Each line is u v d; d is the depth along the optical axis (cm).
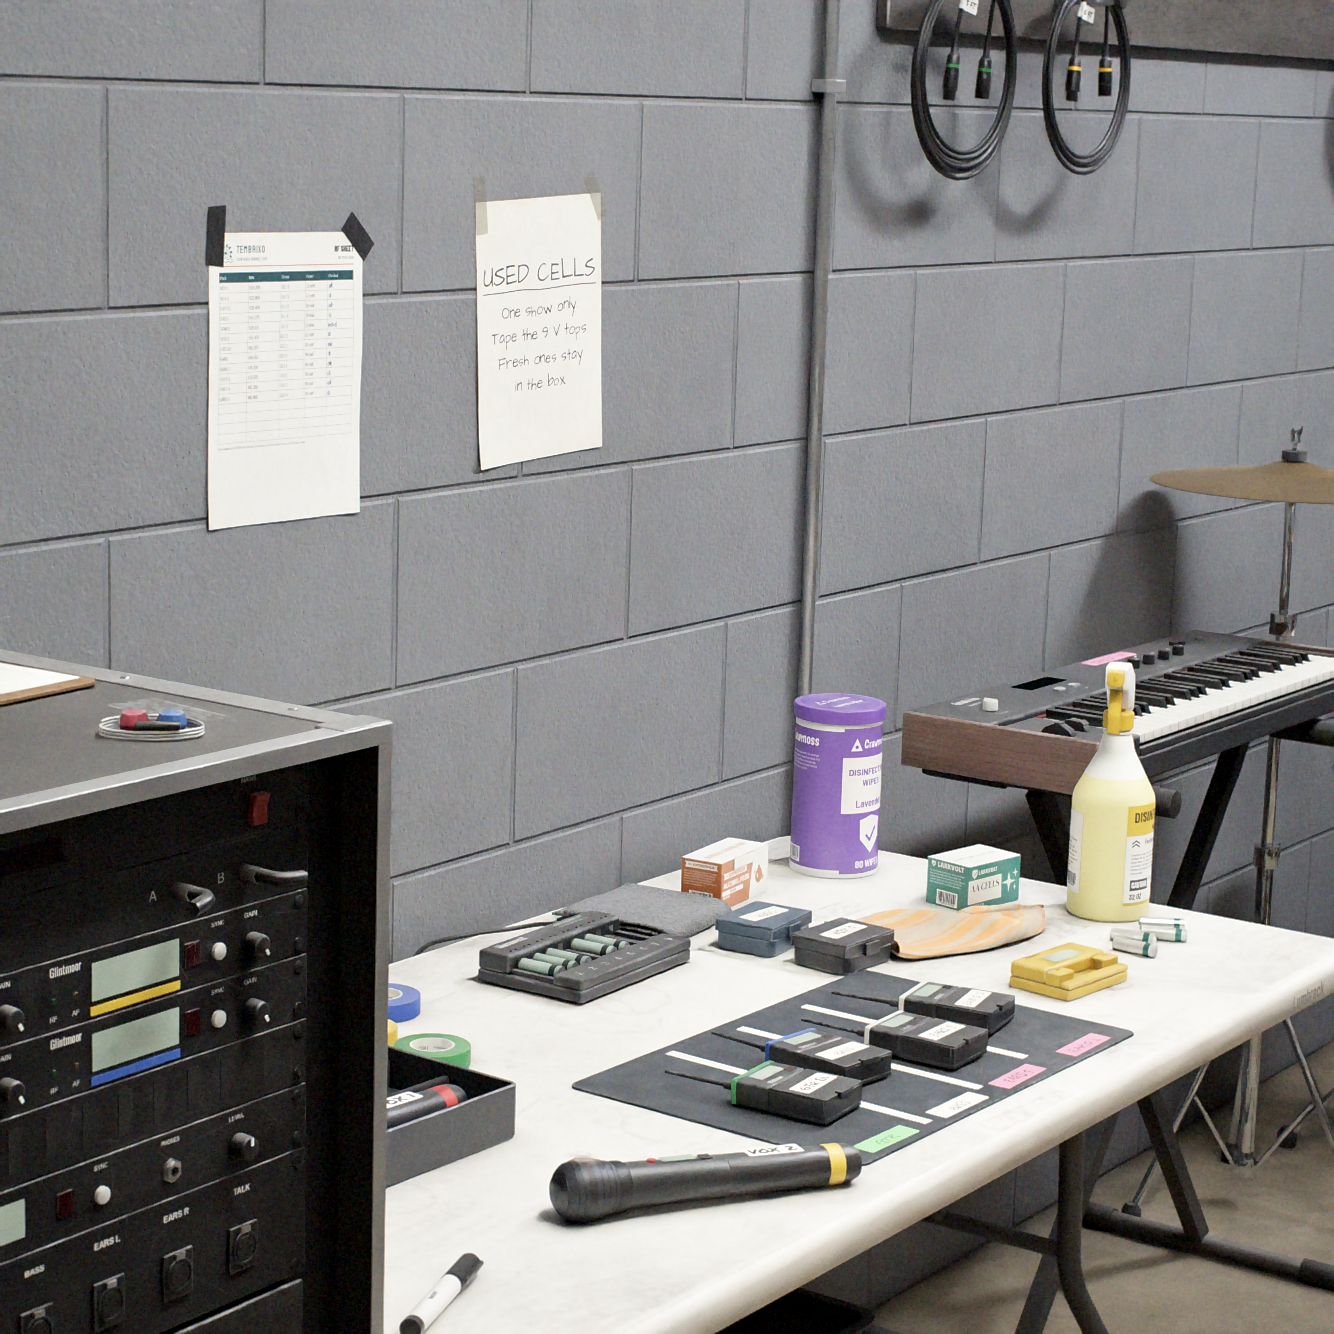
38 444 265.9
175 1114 189.1
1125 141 427.0
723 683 361.1
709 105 342.6
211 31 276.5
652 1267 231.7
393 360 303.6
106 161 268.0
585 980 297.5
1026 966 307.1
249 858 191.5
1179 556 459.9
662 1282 228.9
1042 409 417.5
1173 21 430.2
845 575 380.6
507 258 316.2
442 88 304.1
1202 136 446.9
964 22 382.8
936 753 367.9
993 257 400.6
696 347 347.0
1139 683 392.4
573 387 328.4
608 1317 222.0
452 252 308.9
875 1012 297.7
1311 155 479.8
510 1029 289.6
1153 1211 453.0
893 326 382.0
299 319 291.3
